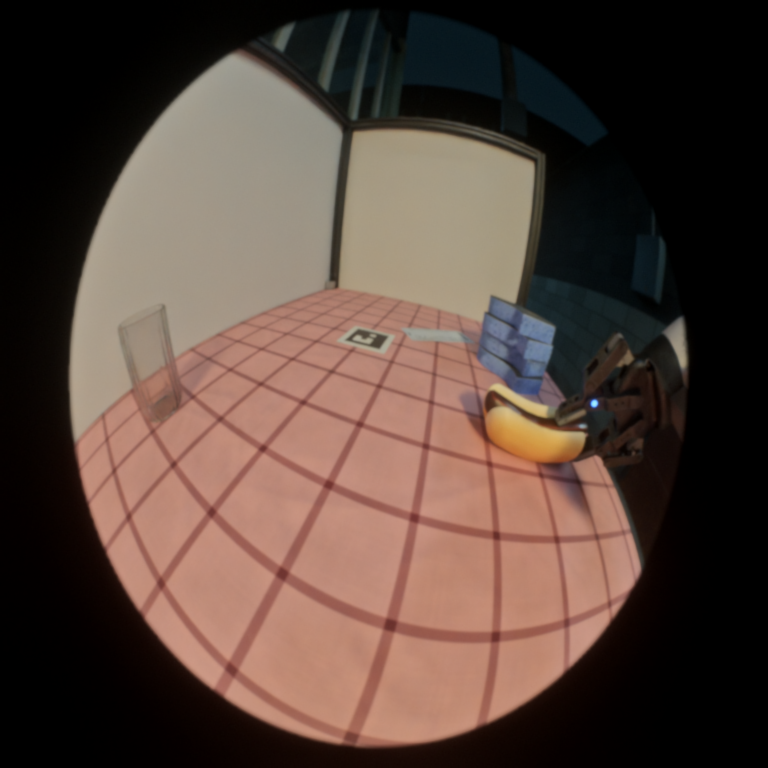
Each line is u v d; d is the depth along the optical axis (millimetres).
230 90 116
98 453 65
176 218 171
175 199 154
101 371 97
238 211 291
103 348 98
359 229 655
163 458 114
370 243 666
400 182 551
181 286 226
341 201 602
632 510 479
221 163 203
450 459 179
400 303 663
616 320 1000
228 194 251
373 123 452
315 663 51
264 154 281
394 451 181
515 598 78
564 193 1669
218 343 301
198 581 62
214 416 173
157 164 89
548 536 110
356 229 658
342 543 112
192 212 196
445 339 438
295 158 369
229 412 183
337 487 145
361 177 574
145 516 69
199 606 50
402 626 74
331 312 491
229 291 338
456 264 610
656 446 403
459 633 68
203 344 292
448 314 648
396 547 114
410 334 429
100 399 96
